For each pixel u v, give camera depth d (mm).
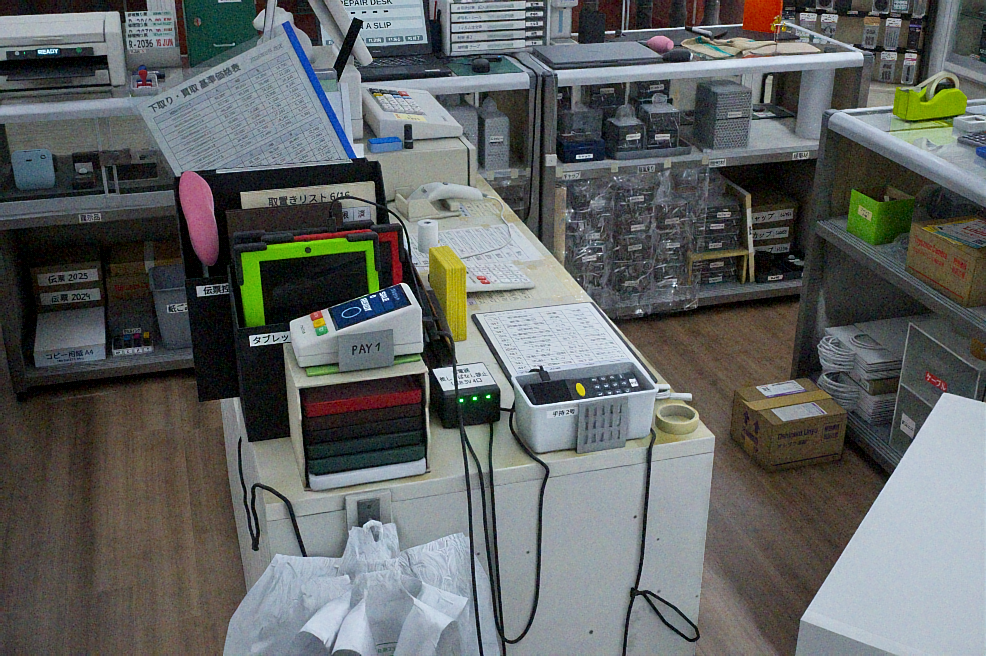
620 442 1665
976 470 1916
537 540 1685
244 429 1867
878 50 6005
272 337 1620
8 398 3700
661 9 6420
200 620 2741
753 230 4523
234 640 1576
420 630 1530
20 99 5288
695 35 4266
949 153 3003
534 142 3794
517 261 2299
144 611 2769
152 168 3604
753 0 4307
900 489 1864
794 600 2818
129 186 3558
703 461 1711
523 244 2381
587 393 1655
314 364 1533
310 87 1976
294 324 1574
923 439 2004
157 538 3031
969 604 1607
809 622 1572
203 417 3598
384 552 1570
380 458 1571
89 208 3518
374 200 1810
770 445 3291
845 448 3452
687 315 4290
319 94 1982
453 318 1954
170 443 3458
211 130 1953
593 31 4099
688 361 3956
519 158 3994
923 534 1754
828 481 3291
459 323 1961
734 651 2653
